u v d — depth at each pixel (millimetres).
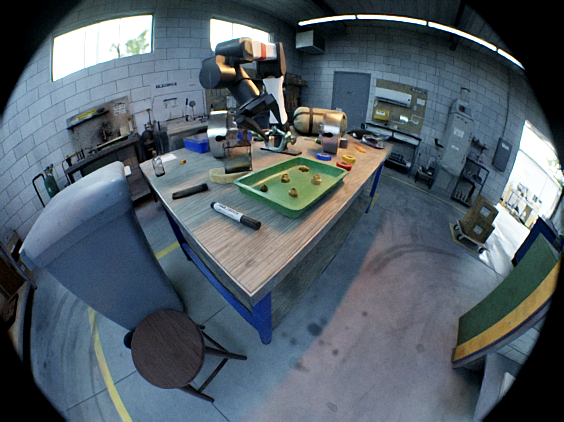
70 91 648
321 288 1044
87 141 1189
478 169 1722
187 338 411
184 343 396
